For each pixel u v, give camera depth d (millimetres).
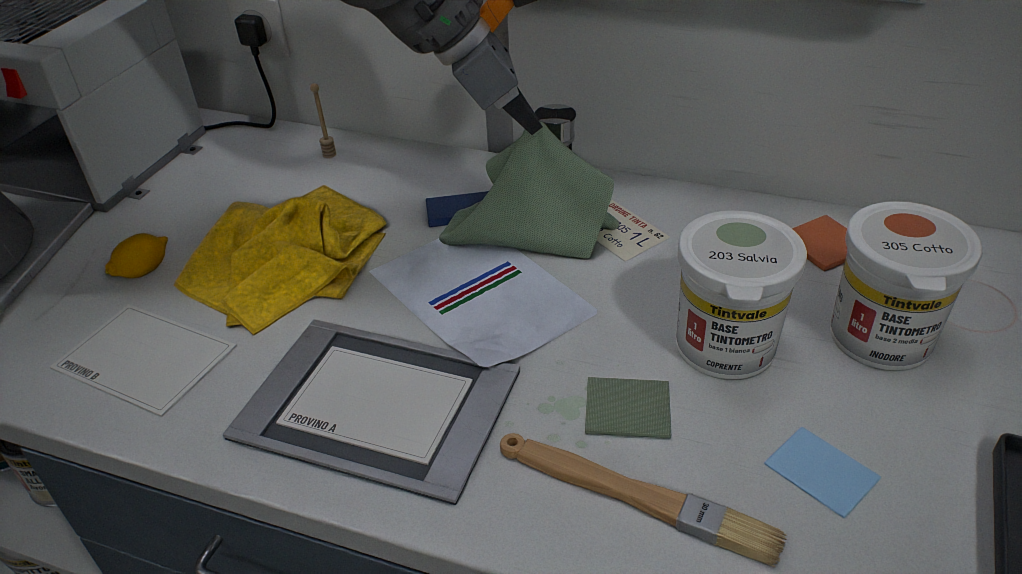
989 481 718
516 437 761
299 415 800
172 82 1165
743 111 1013
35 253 1009
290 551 776
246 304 920
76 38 1004
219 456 775
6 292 953
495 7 842
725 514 685
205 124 1274
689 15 962
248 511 753
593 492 727
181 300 952
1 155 1198
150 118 1139
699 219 810
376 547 712
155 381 849
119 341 898
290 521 737
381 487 740
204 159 1193
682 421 784
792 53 949
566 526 701
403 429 781
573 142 1124
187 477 758
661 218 1036
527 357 858
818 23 919
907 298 759
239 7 1163
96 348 891
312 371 850
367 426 786
